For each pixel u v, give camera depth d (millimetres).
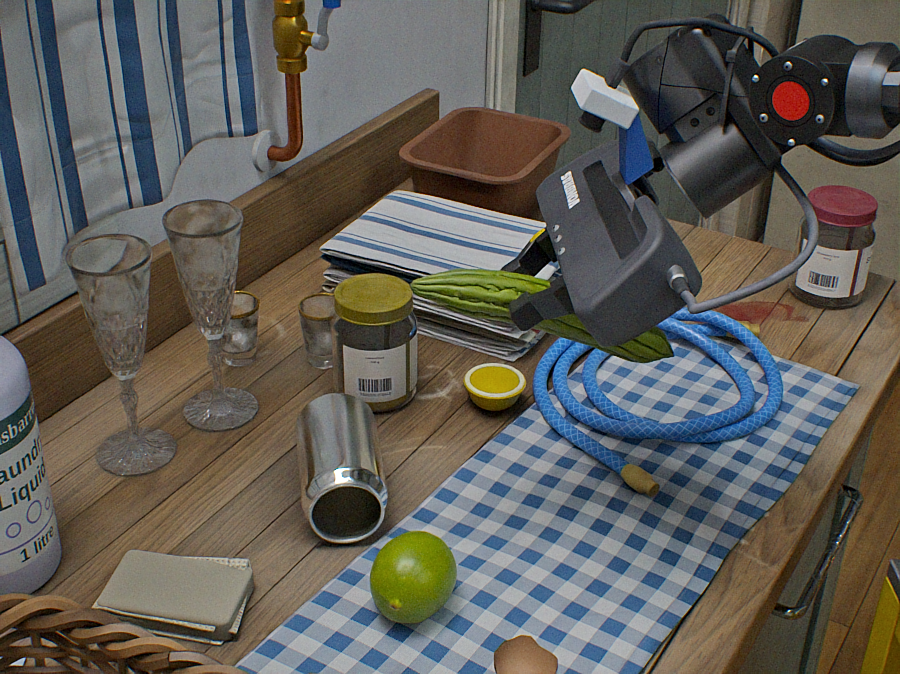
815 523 1045
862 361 1214
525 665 868
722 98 801
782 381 1177
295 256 1373
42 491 910
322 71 1360
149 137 802
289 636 897
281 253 1353
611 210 851
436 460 1074
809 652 1521
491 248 1253
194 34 835
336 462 962
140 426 1108
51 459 1067
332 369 1188
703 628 913
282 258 1357
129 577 919
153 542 981
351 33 1387
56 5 725
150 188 818
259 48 1257
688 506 1023
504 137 1505
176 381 1168
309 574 954
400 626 907
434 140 1454
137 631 715
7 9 678
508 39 1667
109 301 967
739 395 1158
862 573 2287
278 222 1332
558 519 1008
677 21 795
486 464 1067
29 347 1070
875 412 1172
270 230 1323
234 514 1011
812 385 1172
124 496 1028
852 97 739
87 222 796
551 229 880
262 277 1333
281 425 1113
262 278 1331
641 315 782
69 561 962
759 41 804
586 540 987
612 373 1186
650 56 816
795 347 1234
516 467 1063
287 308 1281
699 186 820
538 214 1467
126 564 931
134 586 911
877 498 2467
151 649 704
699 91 812
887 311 1294
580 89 808
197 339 1229
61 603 733
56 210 767
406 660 879
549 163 1442
